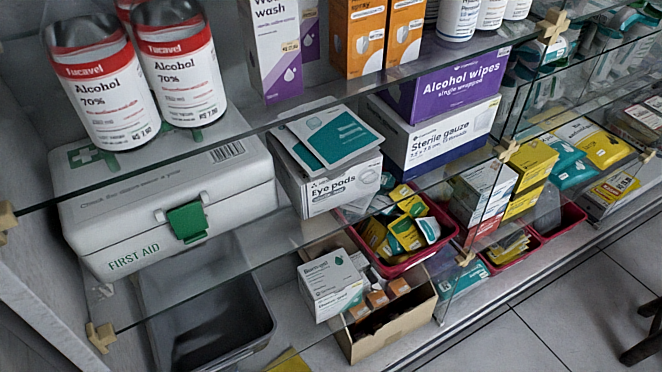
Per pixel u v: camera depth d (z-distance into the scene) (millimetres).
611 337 1195
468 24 475
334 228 1051
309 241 1031
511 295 1222
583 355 1161
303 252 1002
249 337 759
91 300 511
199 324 777
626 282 1315
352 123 562
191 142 529
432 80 518
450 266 1094
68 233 434
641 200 1388
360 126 559
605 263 1363
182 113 363
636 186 1324
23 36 515
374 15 402
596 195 1303
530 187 872
